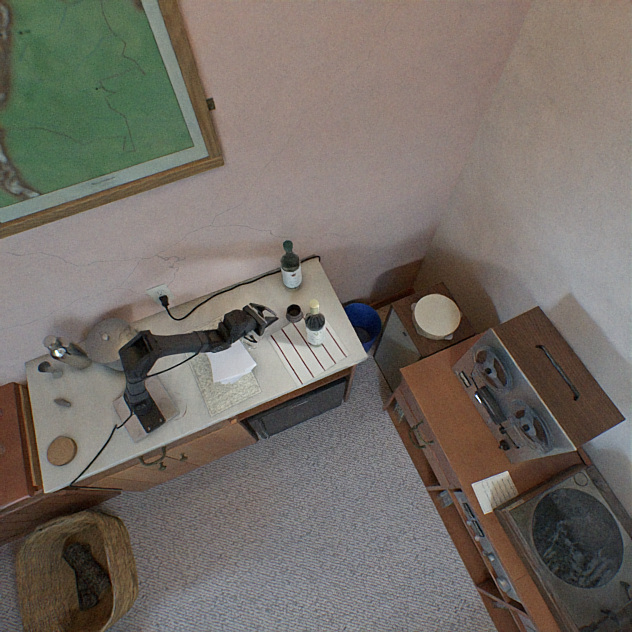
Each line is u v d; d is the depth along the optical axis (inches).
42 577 75.35
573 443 44.46
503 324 50.32
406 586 79.21
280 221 58.47
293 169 50.69
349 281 84.76
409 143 55.37
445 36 43.02
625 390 51.54
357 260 78.26
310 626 76.64
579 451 60.14
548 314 59.70
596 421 45.41
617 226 44.25
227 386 60.30
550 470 59.08
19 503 62.37
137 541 82.62
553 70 44.42
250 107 40.84
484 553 64.06
